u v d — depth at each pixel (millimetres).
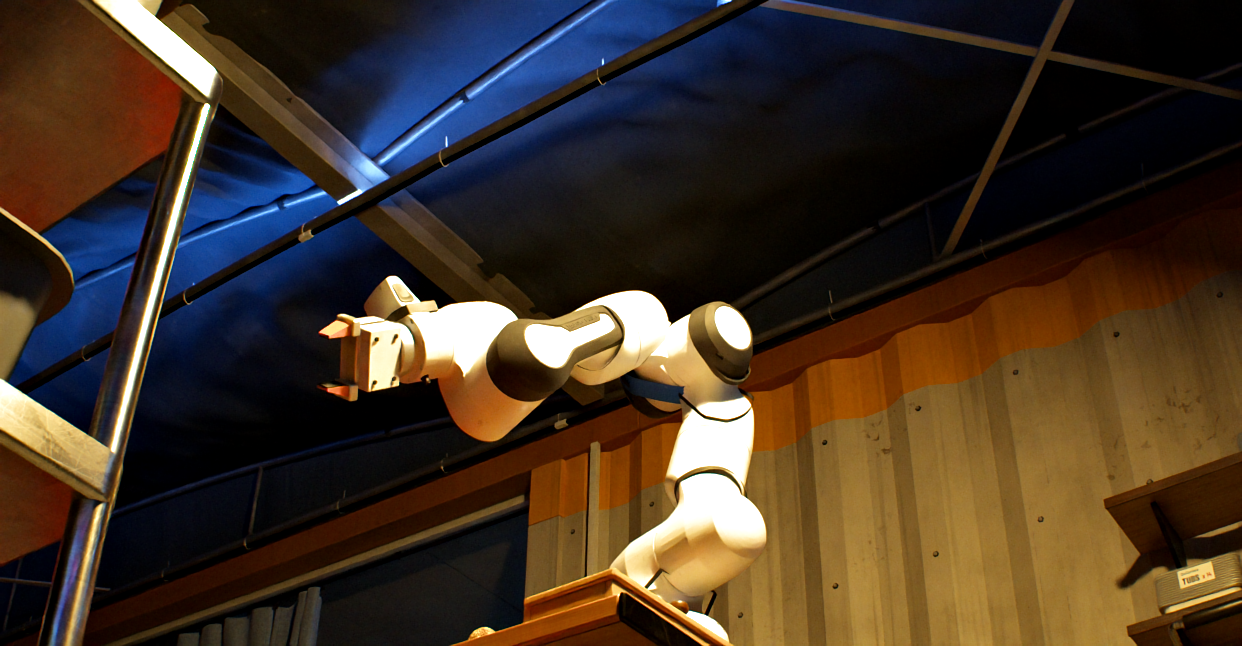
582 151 3738
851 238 4144
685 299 4212
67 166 1073
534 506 4406
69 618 772
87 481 813
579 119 3666
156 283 924
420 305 1811
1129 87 3720
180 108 1026
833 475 3835
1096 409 3500
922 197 4062
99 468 824
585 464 4404
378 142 3648
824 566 3697
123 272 4356
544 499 4396
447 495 4666
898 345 3938
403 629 5377
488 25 3431
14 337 866
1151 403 3383
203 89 1023
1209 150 3556
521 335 1769
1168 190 3641
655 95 3630
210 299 4303
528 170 3772
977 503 3569
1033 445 3516
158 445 5117
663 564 1901
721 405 2084
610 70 3298
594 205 3819
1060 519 3370
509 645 1368
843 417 3933
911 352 3898
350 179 3637
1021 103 3440
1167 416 3355
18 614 5938
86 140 1052
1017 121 3816
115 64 993
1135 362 3463
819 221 4093
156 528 5609
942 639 3382
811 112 3674
